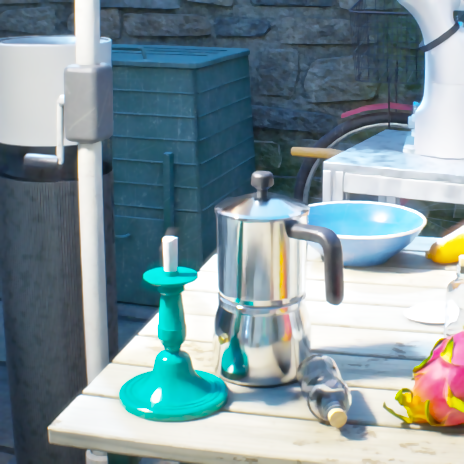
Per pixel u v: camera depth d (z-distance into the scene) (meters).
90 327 1.537
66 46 1.775
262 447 0.797
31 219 1.817
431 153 1.863
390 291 1.200
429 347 1.023
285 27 3.603
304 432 0.827
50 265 1.834
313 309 1.132
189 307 1.126
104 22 3.760
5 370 2.604
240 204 0.910
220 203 0.931
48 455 1.905
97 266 1.521
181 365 0.866
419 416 0.838
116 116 3.124
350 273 1.268
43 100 1.777
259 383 0.910
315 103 3.631
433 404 0.823
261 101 3.680
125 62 3.082
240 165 3.465
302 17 3.583
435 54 1.846
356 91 3.578
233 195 3.401
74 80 1.453
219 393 0.879
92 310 1.531
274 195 0.928
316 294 1.184
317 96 3.617
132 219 3.119
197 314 1.111
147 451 0.802
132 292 3.165
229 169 3.360
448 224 3.595
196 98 3.055
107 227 1.911
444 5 1.816
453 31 1.821
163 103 3.082
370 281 1.237
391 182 1.762
